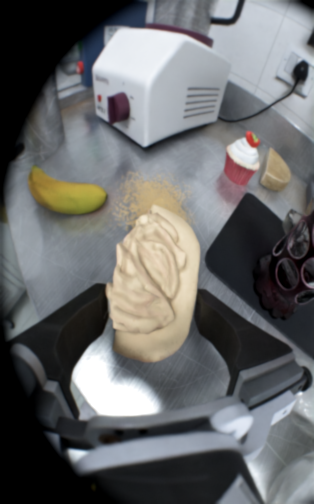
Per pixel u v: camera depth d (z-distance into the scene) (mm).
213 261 182
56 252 124
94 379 97
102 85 185
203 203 226
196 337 144
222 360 142
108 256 147
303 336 178
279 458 108
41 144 142
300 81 290
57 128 162
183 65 175
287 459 108
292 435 122
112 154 214
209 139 329
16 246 101
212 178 261
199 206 220
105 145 219
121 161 213
